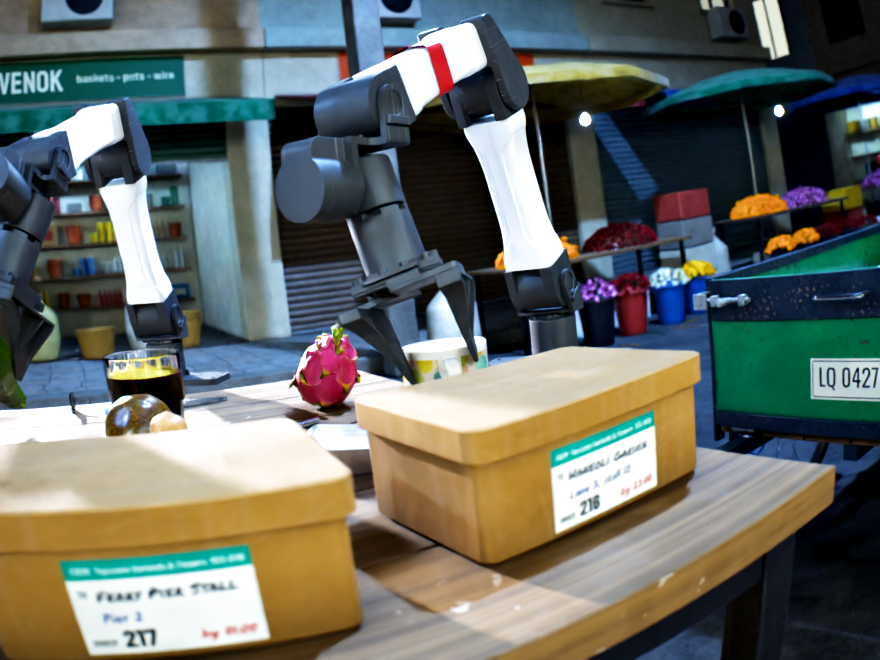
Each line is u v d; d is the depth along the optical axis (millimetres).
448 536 393
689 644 1170
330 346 837
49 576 258
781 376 1356
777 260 1683
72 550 260
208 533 283
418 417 411
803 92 8248
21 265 727
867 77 8457
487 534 364
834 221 7639
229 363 5712
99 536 266
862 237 1901
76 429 791
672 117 9011
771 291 1385
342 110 671
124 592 268
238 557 289
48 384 4930
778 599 371
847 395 1189
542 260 898
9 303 670
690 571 315
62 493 288
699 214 6597
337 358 832
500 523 366
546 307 925
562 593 315
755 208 6923
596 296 5125
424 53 760
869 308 1151
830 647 947
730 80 6994
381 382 998
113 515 270
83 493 290
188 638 273
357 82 675
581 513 393
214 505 286
